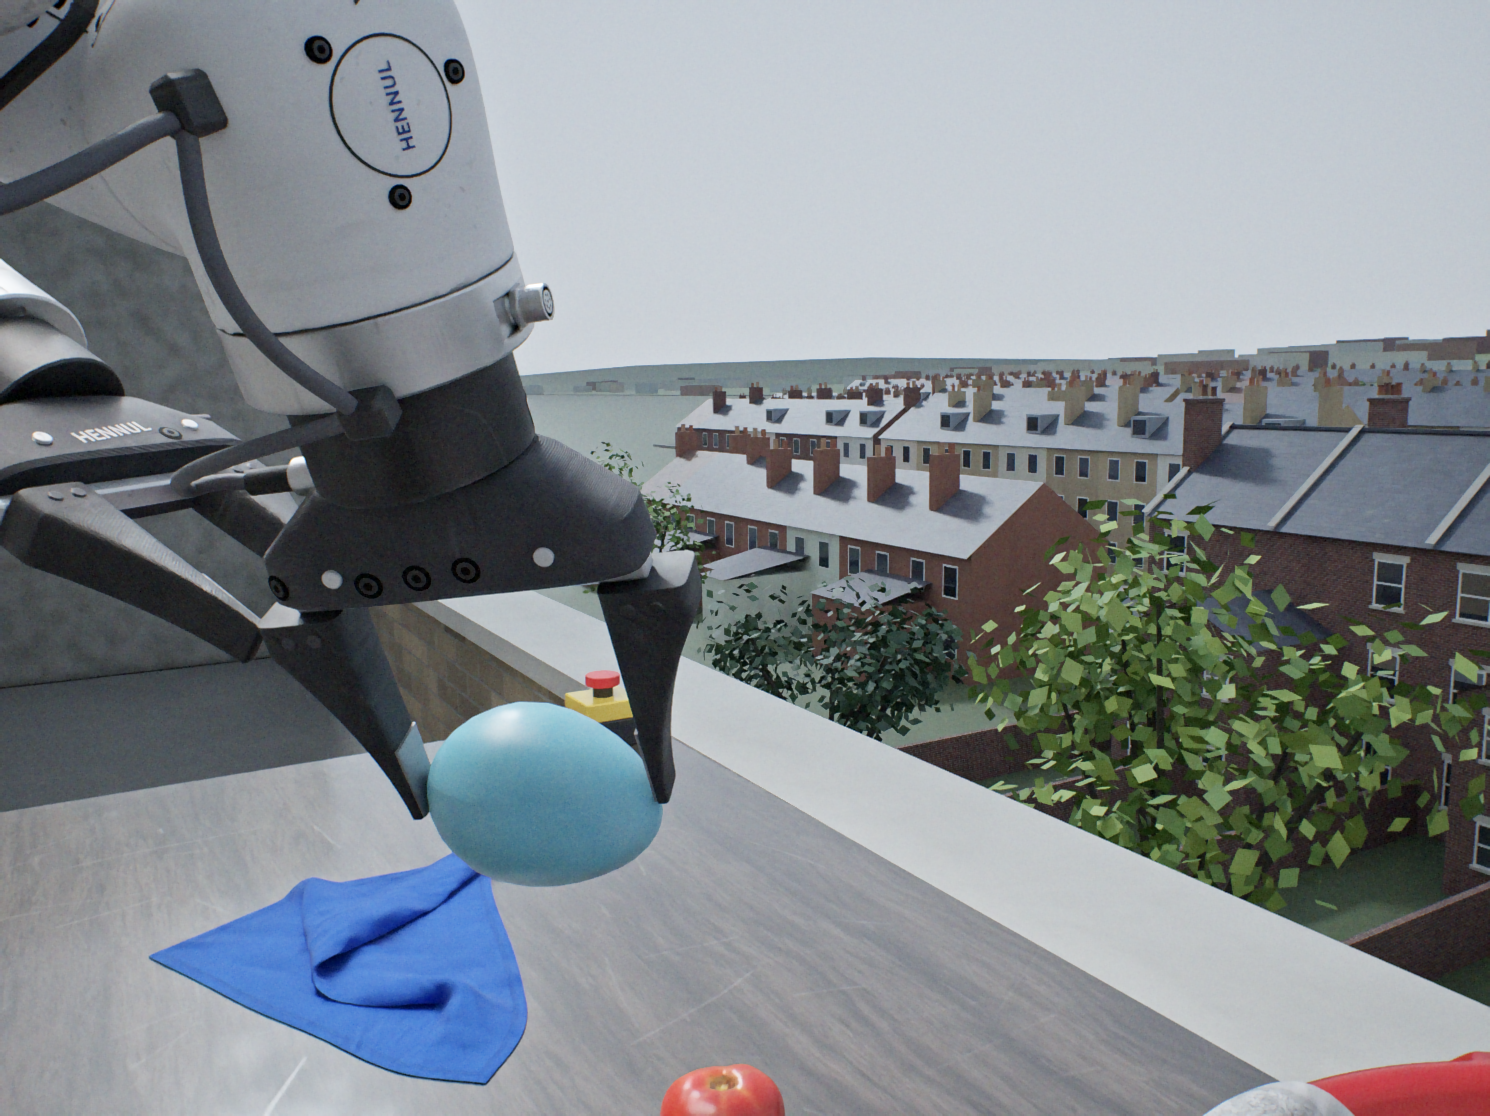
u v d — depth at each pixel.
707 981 0.798
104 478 0.397
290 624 0.345
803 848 1.028
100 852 1.030
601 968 0.817
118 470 0.401
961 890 1.412
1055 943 1.276
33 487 0.363
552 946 0.850
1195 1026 1.109
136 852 1.029
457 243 0.273
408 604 3.843
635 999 0.775
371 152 0.253
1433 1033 1.094
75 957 0.838
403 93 0.255
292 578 0.330
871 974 0.806
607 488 0.321
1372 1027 1.105
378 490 0.294
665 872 0.979
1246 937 1.287
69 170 0.216
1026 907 1.365
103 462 0.393
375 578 0.325
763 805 1.134
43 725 4.125
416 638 3.783
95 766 3.668
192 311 4.831
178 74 0.233
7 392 0.389
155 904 0.924
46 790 3.449
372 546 0.320
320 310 0.264
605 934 0.868
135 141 0.227
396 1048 0.717
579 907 0.914
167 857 1.017
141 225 0.296
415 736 0.381
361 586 0.327
